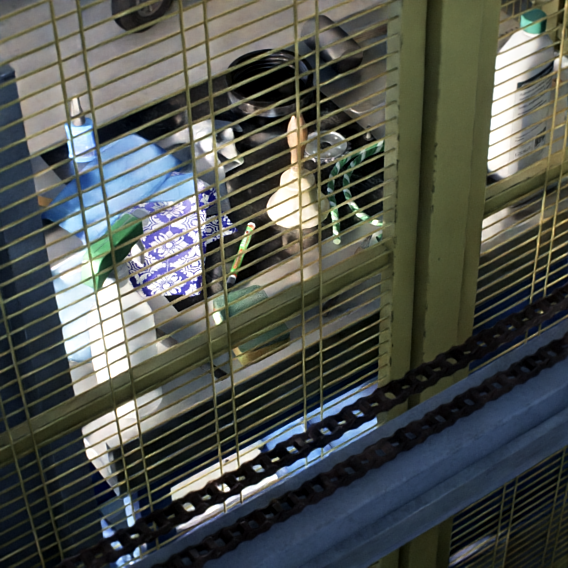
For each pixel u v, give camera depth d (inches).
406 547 78.34
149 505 63.17
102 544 44.06
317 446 46.80
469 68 56.69
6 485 65.92
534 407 51.70
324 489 48.63
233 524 47.71
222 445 70.20
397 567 79.78
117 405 57.84
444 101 57.03
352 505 48.79
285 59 86.25
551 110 84.51
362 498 48.98
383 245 62.46
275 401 63.90
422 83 56.50
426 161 59.51
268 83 86.22
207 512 97.80
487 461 51.58
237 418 69.58
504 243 66.83
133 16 145.52
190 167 81.73
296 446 46.58
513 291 79.45
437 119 57.48
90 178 80.47
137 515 71.82
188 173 81.03
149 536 44.31
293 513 48.29
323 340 69.81
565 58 86.76
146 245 77.04
